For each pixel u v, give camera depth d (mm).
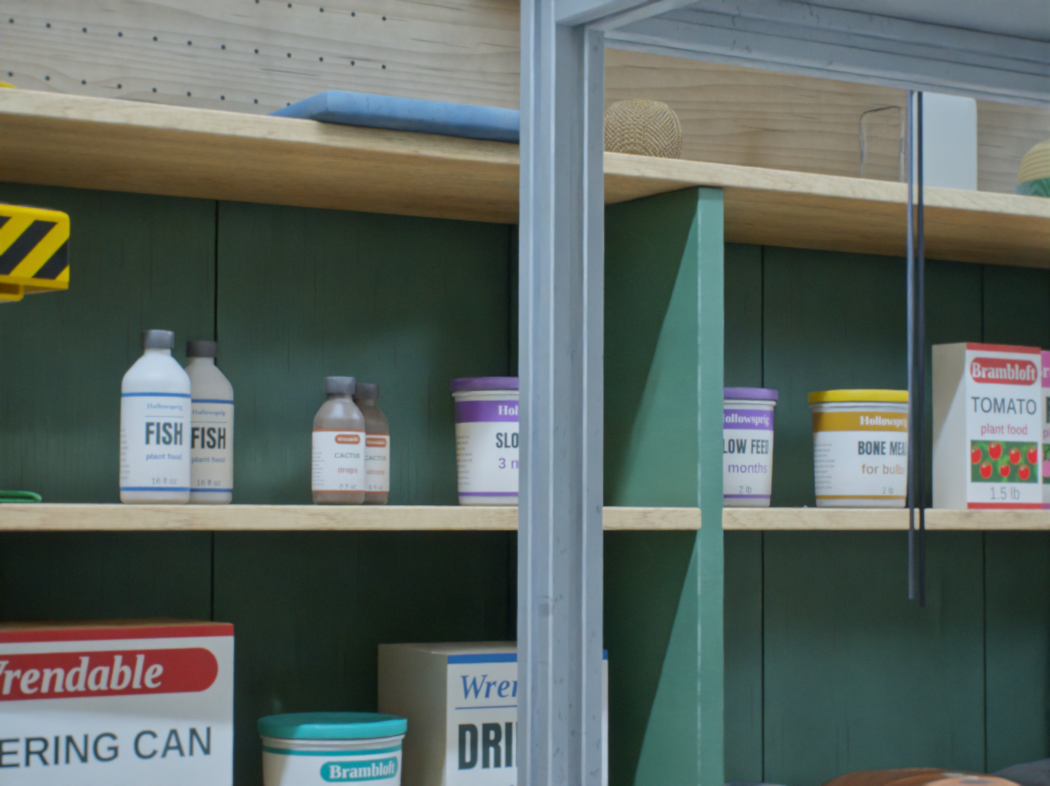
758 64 1396
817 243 3006
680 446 2483
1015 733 3260
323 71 2672
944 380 2808
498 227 2832
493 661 2424
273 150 2248
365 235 2731
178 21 2576
